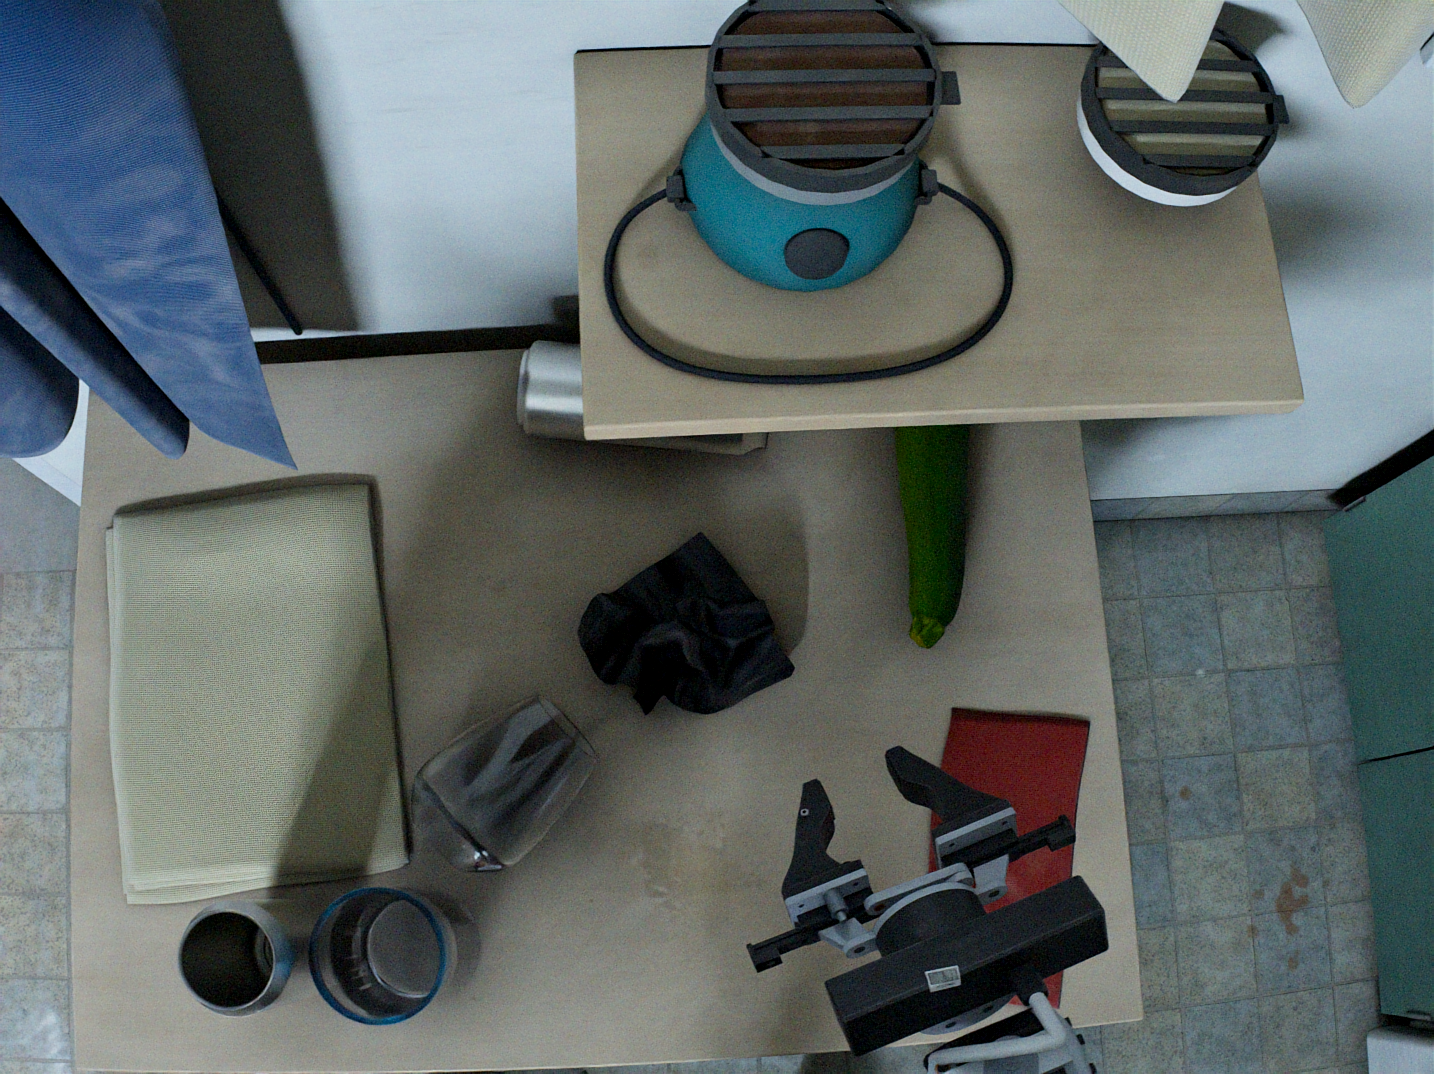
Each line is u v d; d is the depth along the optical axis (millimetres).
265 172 754
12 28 458
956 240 644
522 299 955
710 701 907
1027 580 955
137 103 516
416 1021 864
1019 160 657
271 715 905
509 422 969
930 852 903
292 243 843
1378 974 1470
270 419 810
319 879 881
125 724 896
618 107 655
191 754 895
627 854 898
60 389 868
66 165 528
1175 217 653
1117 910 900
